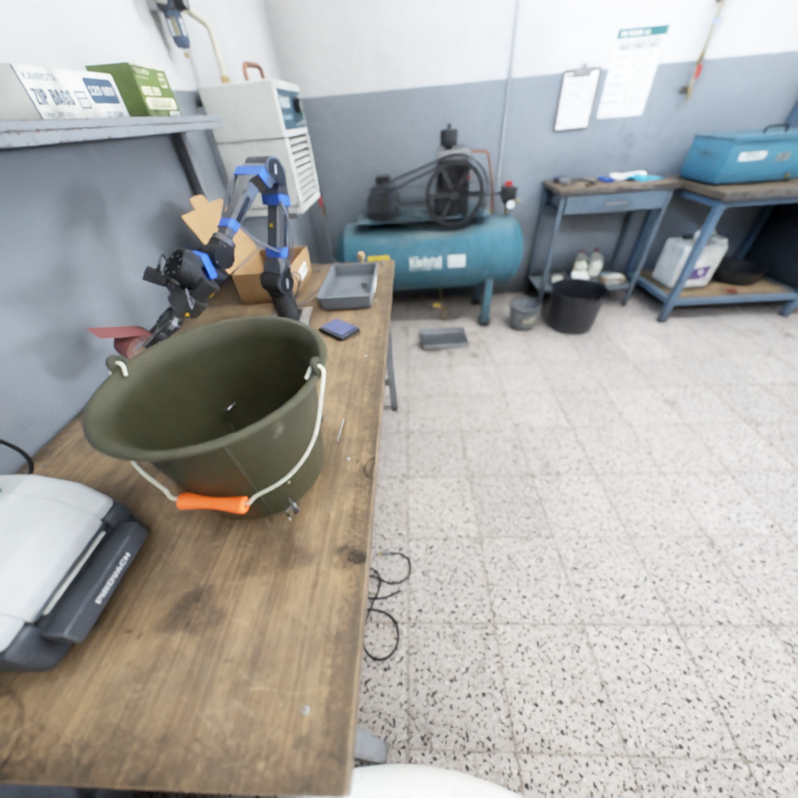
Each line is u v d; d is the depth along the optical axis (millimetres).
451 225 2229
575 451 1661
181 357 557
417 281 2441
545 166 2440
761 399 1842
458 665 1057
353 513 539
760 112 2214
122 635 430
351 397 762
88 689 390
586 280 2500
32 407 703
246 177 811
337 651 401
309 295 1221
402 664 1068
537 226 2682
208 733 354
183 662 403
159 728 360
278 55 2094
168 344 545
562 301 2353
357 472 600
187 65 1244
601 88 2157
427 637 1118
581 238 2759
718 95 2165
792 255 2413
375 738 728
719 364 2096
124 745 352
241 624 430
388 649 1101
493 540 1351
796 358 2088
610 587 1193
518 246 2275
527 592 1200
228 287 1339
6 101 584
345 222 2724
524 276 2981
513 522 1403
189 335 564
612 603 1156
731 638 1060
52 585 401
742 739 896
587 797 840
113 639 427
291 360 598
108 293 888
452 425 1855
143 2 1045
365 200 2615
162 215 1091
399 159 2435
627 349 2286
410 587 1239
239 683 384
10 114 596
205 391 602
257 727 355
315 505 555
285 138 1345
